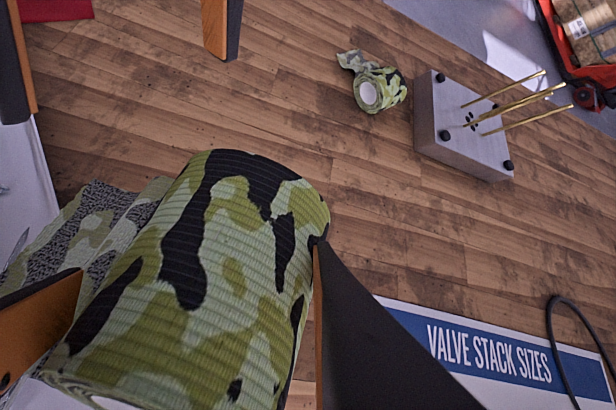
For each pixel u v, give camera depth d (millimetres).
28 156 256
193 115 336
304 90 427
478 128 512
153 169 294
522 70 2710
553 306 458
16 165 251
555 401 391
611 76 2868
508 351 390
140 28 353
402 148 465
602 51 2824
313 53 468
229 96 368
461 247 432
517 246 487
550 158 662
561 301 478
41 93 281
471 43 2479
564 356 430
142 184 285
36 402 205
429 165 476
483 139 505
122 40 337
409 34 621
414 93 535
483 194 505
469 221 462
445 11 2519
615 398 442
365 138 439
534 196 570
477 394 346
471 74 666
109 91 307
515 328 414
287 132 383
